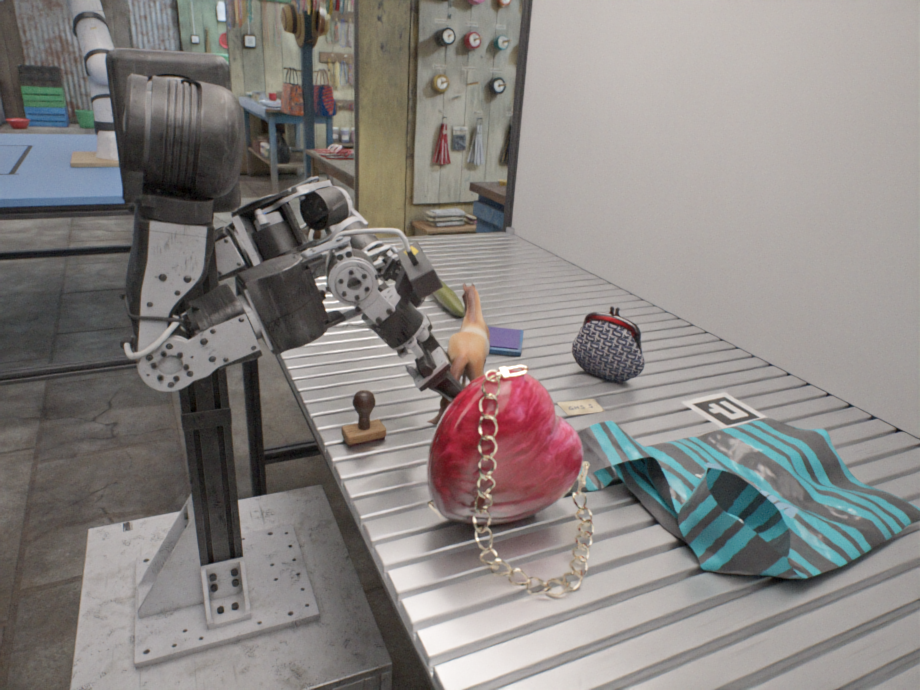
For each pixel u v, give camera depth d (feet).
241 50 21.230
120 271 12.544
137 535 3.681
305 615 3.193
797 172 3.445
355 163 11.290
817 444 2.696
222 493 3.030
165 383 2.174
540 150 5.637
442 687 1.683
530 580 2.030
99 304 10.934
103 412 7.807
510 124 11.896
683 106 4.108
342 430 2.699
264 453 5.971
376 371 3.332
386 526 2.239
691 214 4.153
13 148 9.139
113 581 3.359
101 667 2.897
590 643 1.840
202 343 2.176
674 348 3.862
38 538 5.804
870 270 3.154
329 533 3.797
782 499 2.512
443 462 2.069
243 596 3.212
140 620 3.104
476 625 1.870
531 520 2.318
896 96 2.954
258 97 19.759
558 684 1.708
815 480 2.627
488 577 2.048
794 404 3.286
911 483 2.690
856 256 3.209
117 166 8.320
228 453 2.963
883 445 2.964
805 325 3.509
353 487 2.429
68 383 8.402
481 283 4.794
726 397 3.309
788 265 3.560
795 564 2.134
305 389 3.117
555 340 3.860
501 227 7.544
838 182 3.248
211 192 2.036
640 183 4.547
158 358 2.131
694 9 3.939
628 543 2.237
